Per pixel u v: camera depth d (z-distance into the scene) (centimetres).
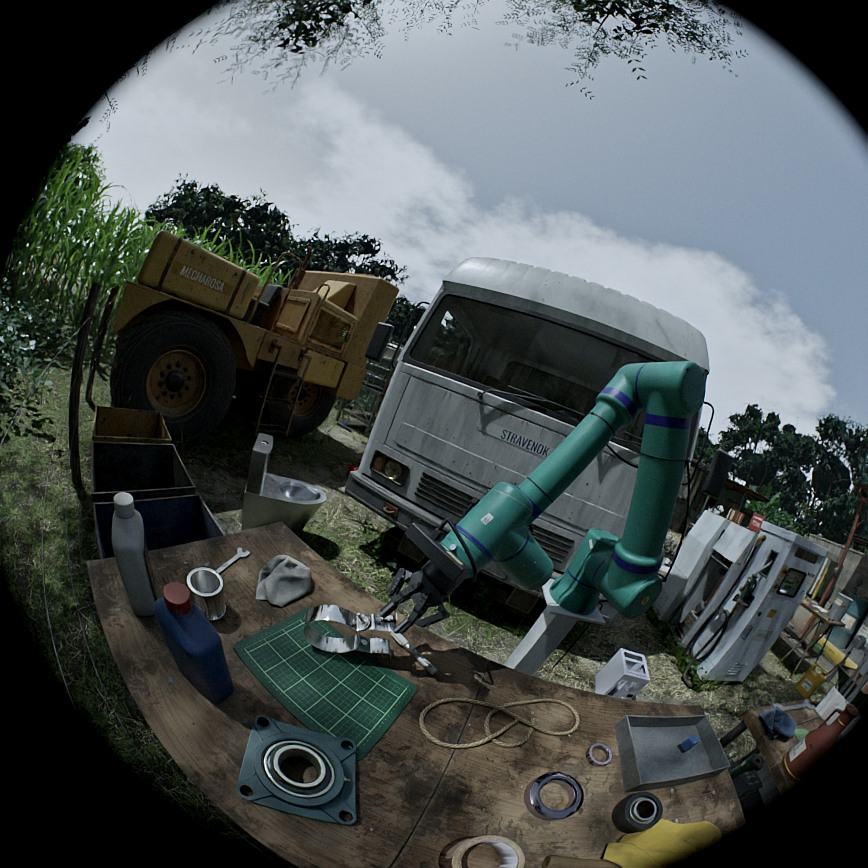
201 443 203.2
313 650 35.1
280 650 30.9
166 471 92.8
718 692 84.1
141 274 80.6
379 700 30.3
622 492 148.1
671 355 154.9
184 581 29.6
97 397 112.2
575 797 12.0
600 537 79.2
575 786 14.4
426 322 199.7
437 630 141.8
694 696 88.2
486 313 239.4
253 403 336.5
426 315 201.9
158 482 87.8
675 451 54.4
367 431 561.4
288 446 324.0
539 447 164.1
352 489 192.9
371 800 9.8
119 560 13.9
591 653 147.9
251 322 271.5
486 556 46.1
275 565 49.0
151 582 19.2
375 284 348.0
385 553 206.8
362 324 354.1
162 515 62.2
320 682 28.8
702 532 213.4
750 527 414.9
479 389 177.9
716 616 136.1
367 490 189.0
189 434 168.5
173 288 111.9
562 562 153.7
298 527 162.7
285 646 32.5
